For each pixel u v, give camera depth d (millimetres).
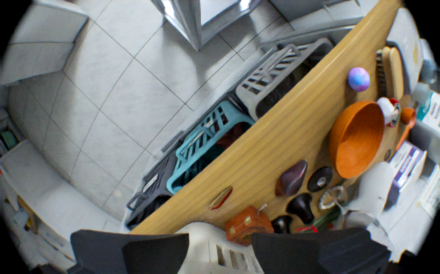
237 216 266
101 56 831
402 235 187
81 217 1096
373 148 190
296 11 688
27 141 920
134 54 866
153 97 996
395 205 241
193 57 919
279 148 222
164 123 1075
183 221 269
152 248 58
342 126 162
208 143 418
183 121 1082
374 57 170
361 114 191
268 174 239
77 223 1016
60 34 543
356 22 215
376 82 189
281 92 543
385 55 145
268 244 77
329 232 50
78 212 1102
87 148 1089
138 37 823
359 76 156
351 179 276
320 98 196
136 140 1105
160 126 1081
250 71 668
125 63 881
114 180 1235
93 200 1326
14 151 716
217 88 926
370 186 187
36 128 936
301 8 631
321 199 276
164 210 260
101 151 1113
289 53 458
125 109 1005
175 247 80
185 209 255
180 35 854
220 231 265
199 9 250
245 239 247
